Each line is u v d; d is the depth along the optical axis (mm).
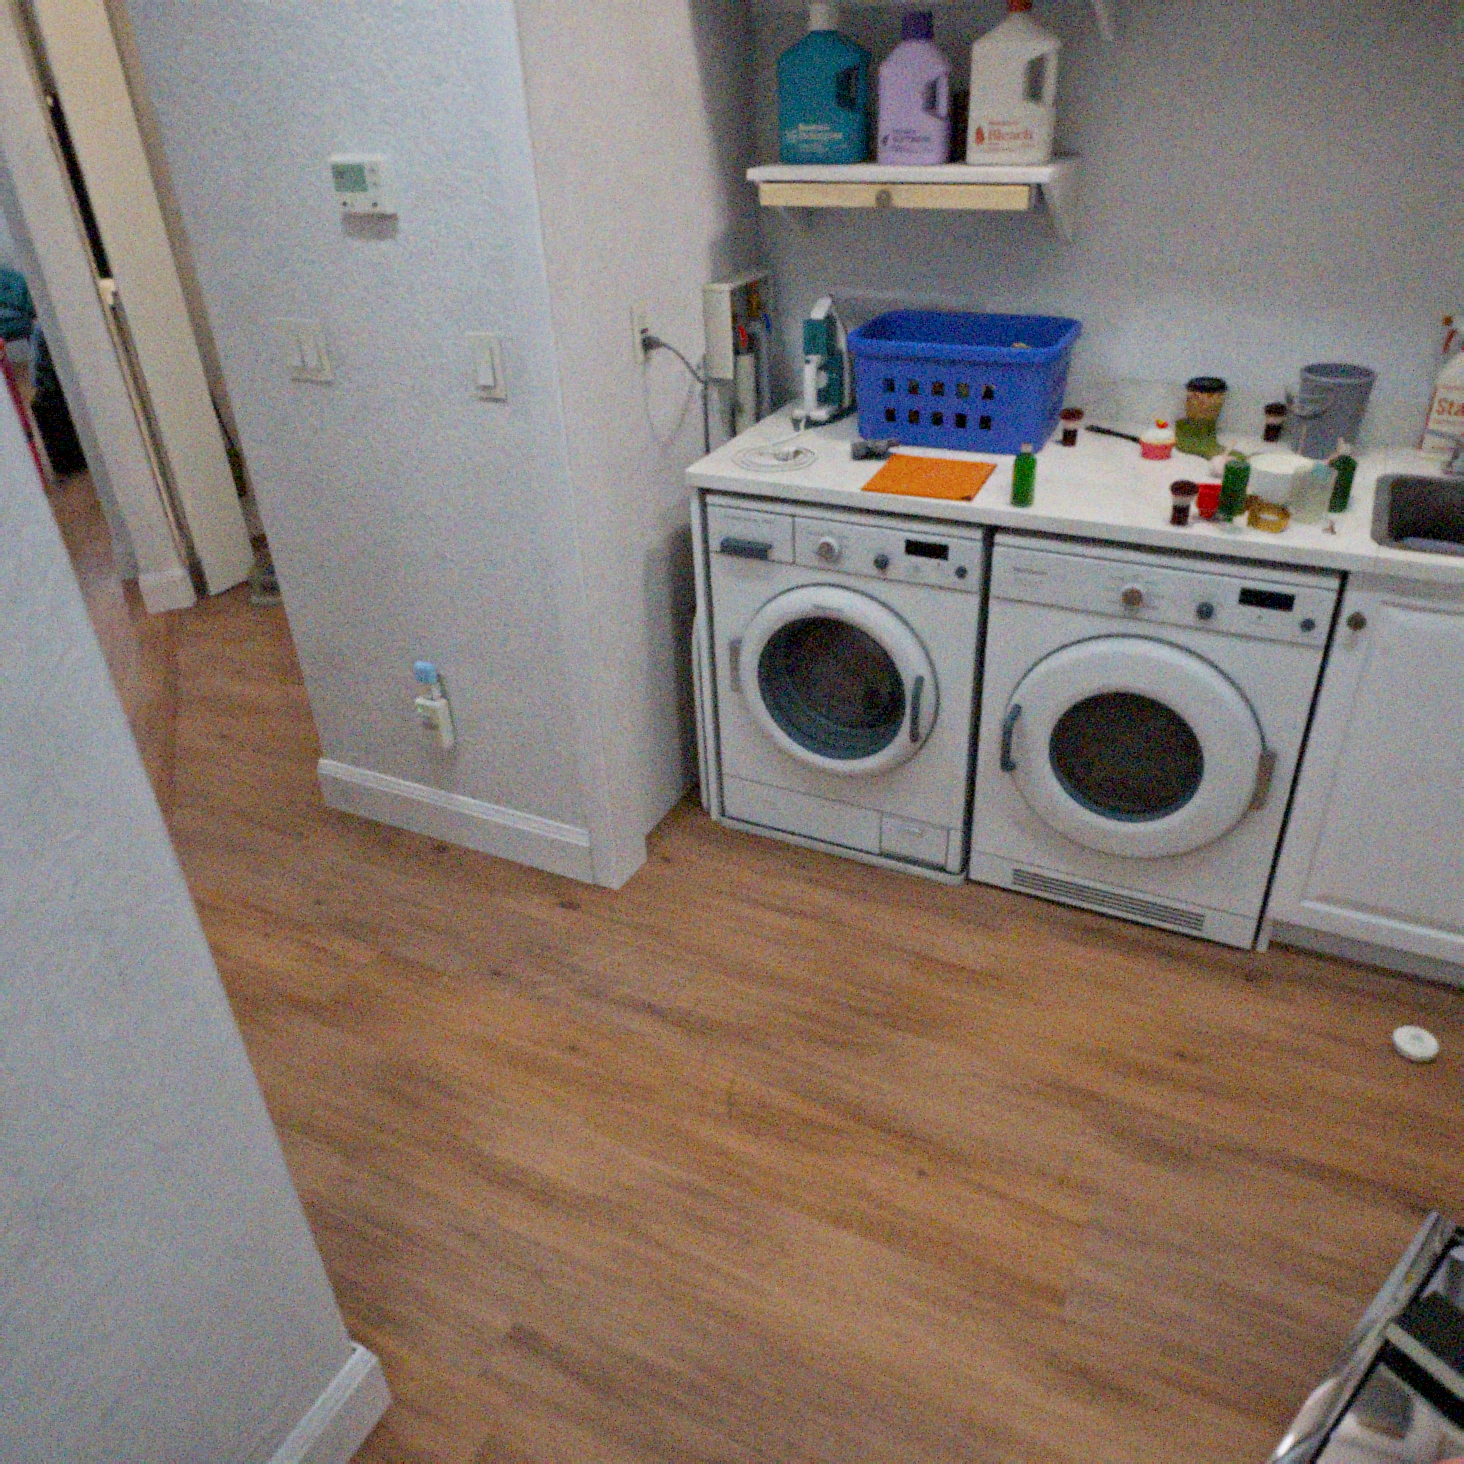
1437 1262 1822
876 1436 1636
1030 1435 1628
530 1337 1782
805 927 2561
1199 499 2056
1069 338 2368
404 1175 2046
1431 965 2333
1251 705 2163
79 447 5558
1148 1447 1608
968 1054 2229
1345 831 2205
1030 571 2220
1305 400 2197
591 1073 2228
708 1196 1983
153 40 2147
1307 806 2214
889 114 2341
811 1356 1738
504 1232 1940
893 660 2412
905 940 2512
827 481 2347
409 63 1940
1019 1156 2026
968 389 2519
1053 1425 1638
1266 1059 2188
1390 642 2006
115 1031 1157
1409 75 2107
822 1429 1647
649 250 2372
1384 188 2202
